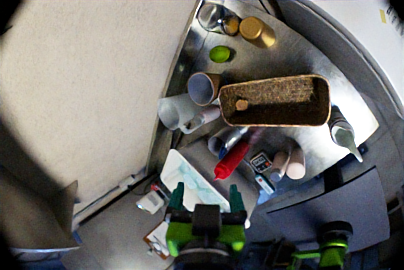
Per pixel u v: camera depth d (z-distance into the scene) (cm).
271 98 40.4
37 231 15.3
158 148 88.2
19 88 11.6
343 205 33.2
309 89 32.2
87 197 61.4
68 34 15.3
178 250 13.5
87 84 27.5
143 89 46.4
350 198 30.9
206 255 10.9
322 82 25.3
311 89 31.9
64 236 28.7
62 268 87.6
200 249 11.9
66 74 20.8
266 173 52.6
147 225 90.1
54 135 26.5
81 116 32.0
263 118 39.9
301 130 38.4
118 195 99.0
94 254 58.5
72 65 20.7
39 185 27.4
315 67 28.8
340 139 28.7
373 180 23.8
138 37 29.6
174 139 80.2
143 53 34.9
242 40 37.7
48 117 22.2
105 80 31.5
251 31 26.1
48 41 12.5
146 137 73.2
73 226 65.0
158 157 100.2
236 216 17.1
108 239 70.5
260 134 48.0
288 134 41.6
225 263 10.5
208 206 16.2
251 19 24.6
